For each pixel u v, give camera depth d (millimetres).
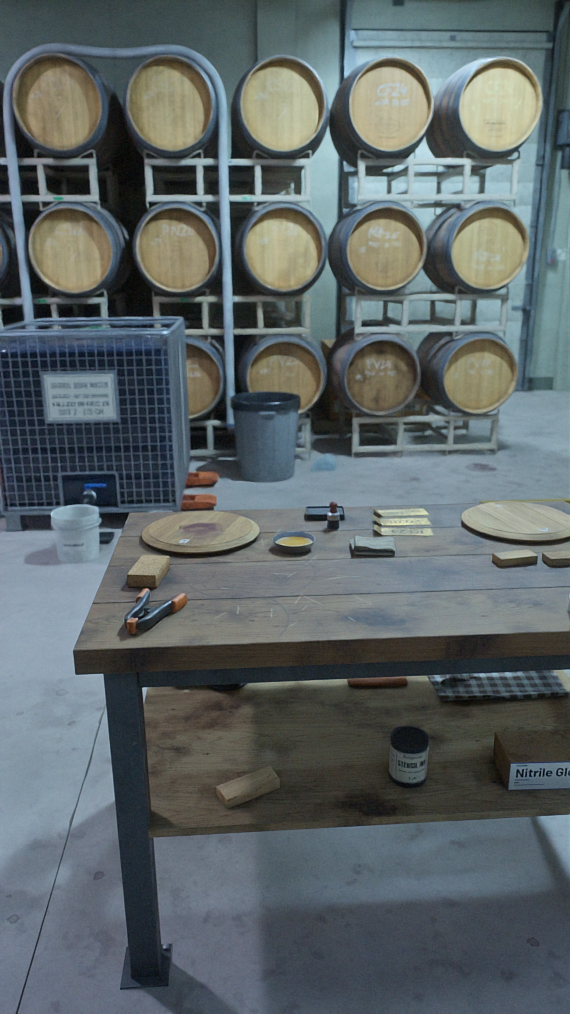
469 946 1651
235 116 5073
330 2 7485
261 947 1652
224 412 7364
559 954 1631
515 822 2015
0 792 2145
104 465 4185
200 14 7440
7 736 2400
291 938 1673
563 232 8317
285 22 7424
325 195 8030
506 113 5097
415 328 5528
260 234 5225
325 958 1625
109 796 2125
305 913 1737
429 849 1925
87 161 5039
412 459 5770
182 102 4942
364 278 5364
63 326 5509
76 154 5012
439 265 5509
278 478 5193
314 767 1645
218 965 1610
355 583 1555
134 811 1450
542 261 8397
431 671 1412
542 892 1791
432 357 5747
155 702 1894
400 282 5393
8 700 2599
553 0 7616
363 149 5140
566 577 1577
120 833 1463
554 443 6249
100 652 1298
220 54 7558
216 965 1610
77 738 2387
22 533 4227
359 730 1774
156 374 4058
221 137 5009
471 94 5046
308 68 4892
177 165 5111
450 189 8046
